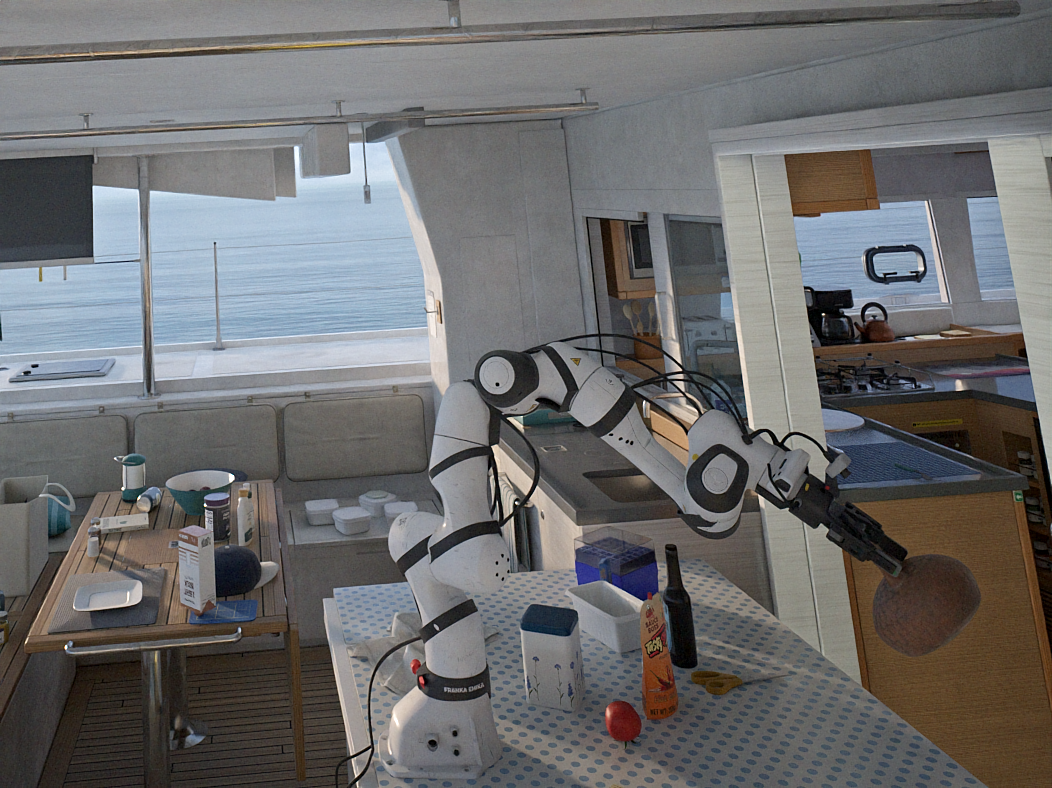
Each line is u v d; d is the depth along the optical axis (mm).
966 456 3035
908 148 4624
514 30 1308
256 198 5063
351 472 4623
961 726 2701
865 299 5980
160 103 2692
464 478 1848
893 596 1544
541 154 4554
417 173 4523
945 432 3842
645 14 1592
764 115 2831
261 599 2743
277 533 3256
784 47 2180
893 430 3375
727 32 1872
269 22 1466
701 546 2759
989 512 2812
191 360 5377
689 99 3298
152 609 2710
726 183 2890
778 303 2808
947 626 1490
